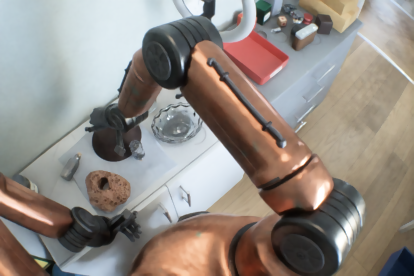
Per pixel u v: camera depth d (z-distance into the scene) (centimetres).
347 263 150.2
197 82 38.7
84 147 99.0
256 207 169.1
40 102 84.3
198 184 113.4
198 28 40.3
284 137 36.0
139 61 48.2
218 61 38.7
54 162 96.4
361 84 211.8
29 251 91.7
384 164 179.5
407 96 207.5
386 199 167.6
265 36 123.3
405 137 189.1
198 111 41.4
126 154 96.1
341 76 215.1
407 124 194.5
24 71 72.1
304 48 120.3
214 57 38.9
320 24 120.0
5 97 72.2
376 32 243.7
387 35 243.1
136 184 92.8
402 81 215.1
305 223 33.0
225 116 37.6
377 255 150.4
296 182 34.1
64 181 93.2
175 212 119.3
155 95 56.4
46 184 92.5
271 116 37.0
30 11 60.8
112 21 83.6
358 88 209.8
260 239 42.7
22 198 40.9
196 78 38.6
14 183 41.8
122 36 90.9
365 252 152.3
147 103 57.9
